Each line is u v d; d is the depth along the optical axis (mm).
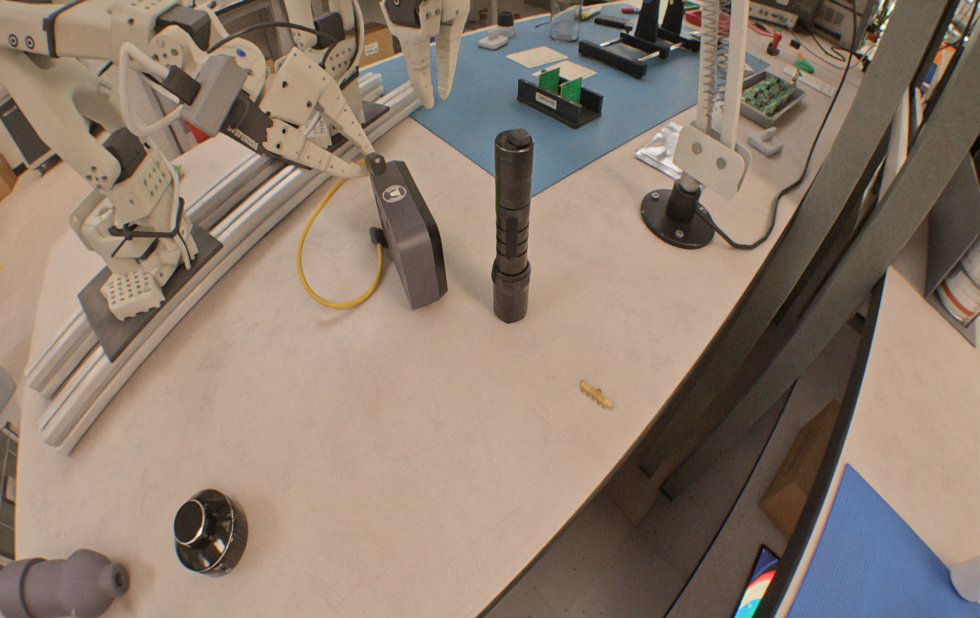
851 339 1072
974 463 228
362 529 229
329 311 330
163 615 182
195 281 328
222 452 252
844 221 981
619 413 277
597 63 674
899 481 231
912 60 251
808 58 910
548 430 270
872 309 355
